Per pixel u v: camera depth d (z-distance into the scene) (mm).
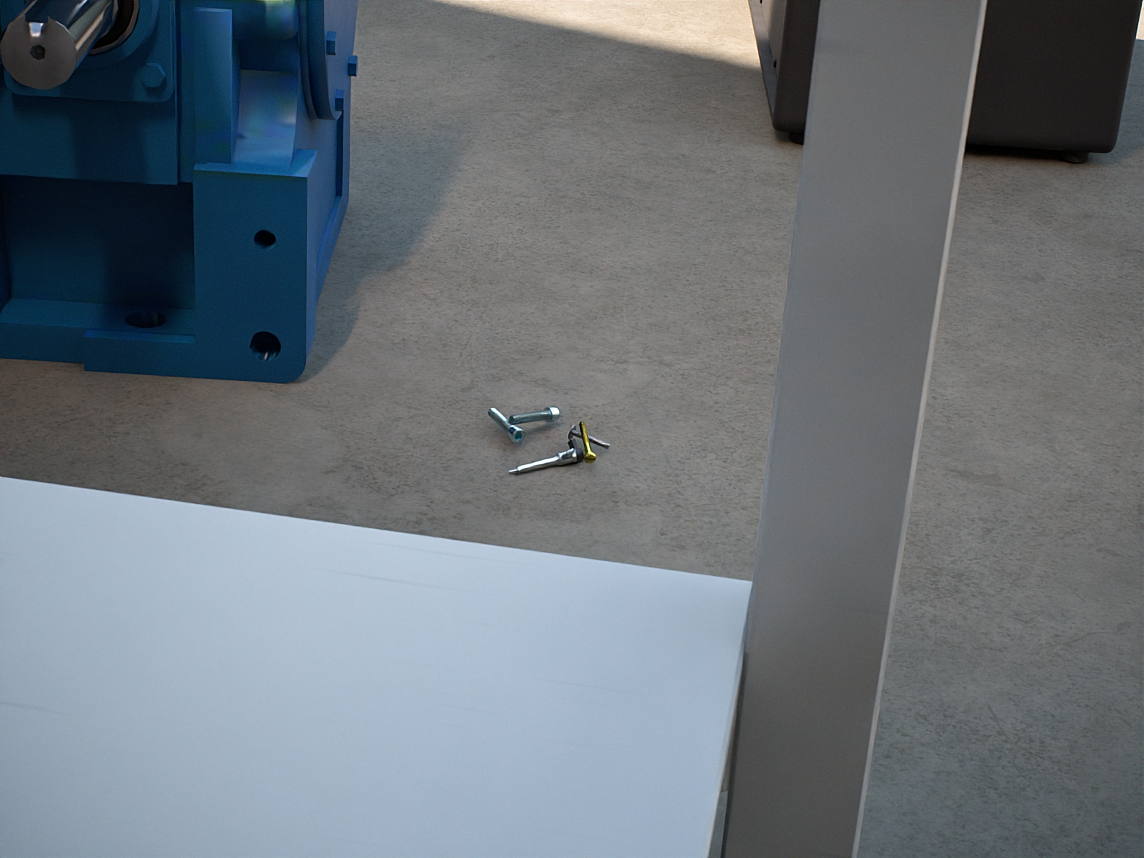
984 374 1454
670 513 1247
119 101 1295
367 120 1844
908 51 582
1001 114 1832
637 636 676
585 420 1349
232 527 721
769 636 670
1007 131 1839
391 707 631
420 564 707
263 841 571
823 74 589
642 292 1542
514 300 1514
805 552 655
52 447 1269
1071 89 1822
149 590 681
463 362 1415
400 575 700
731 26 2188
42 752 600
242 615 671
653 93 1968
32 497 730
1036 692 1101
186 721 618
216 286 1337
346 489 1247
